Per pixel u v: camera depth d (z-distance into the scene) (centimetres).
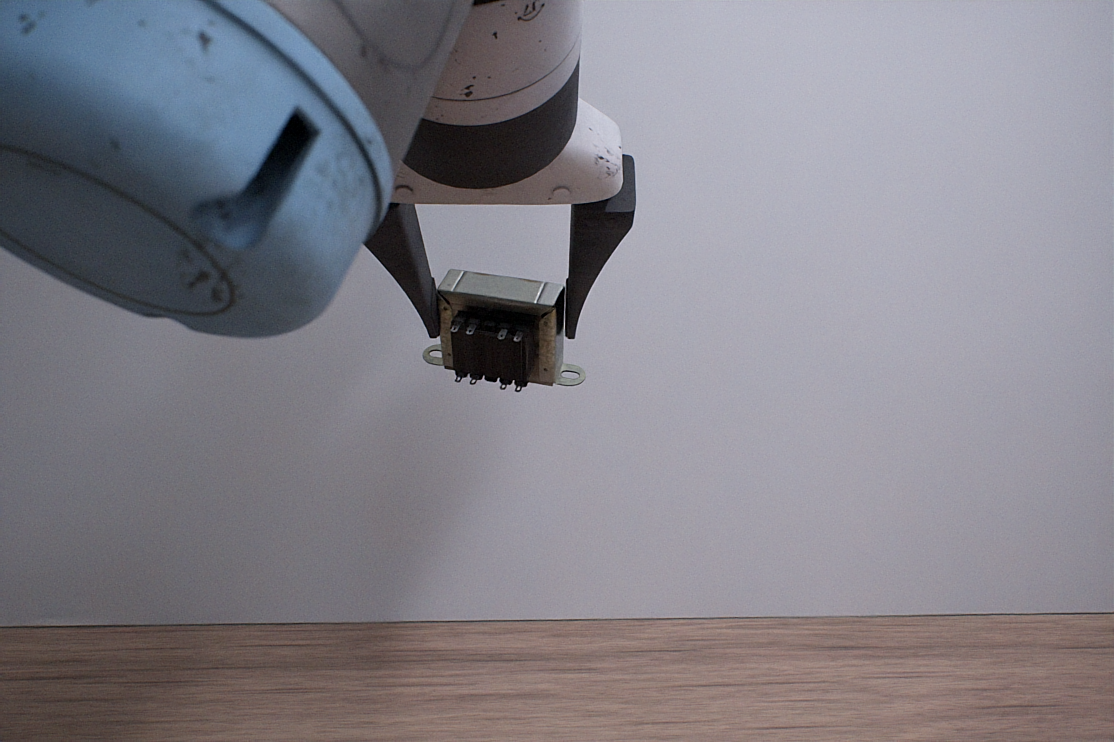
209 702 36.1
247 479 46.0
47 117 9.0
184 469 45.5
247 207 10.6
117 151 9.2
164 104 9.1
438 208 46.9
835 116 49.7
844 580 50.7
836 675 41.4
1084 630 49.6
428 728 34.3
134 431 45.1
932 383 51.0
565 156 27.6
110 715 34.6
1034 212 51.6
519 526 48.0
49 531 44.7
